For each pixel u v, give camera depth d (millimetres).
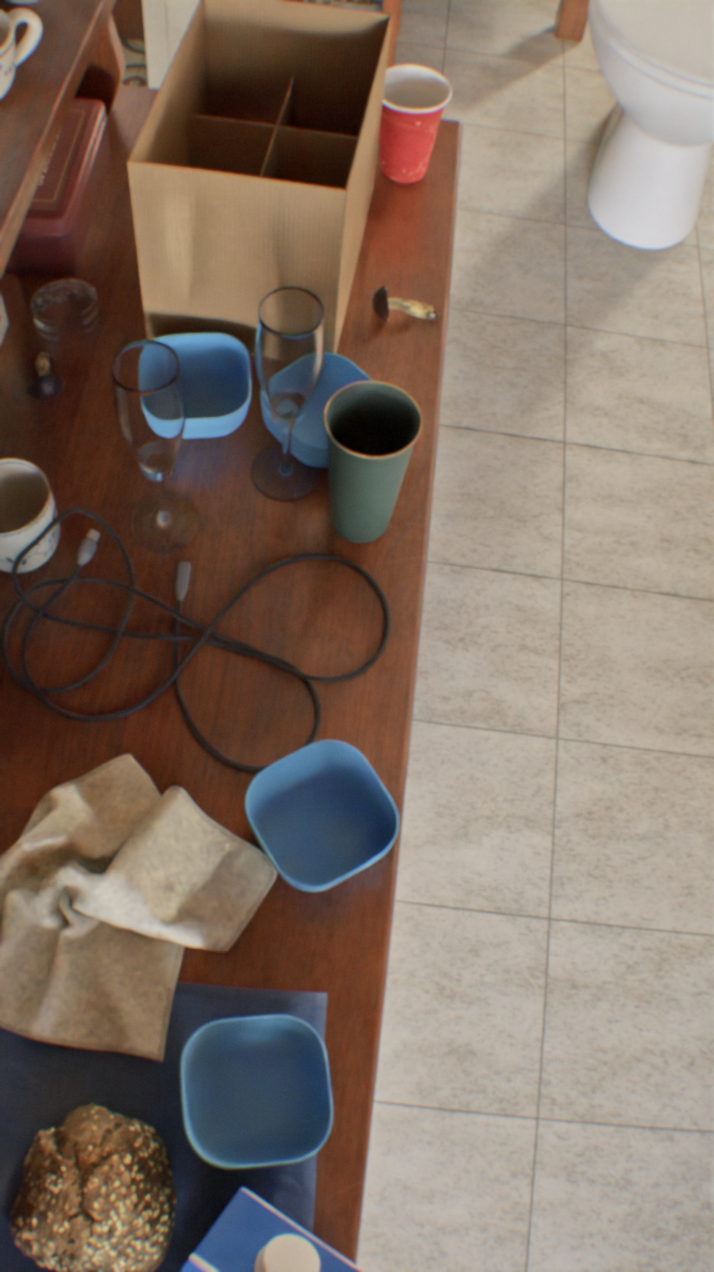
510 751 1882
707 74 1900
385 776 891
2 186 675
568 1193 1576
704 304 2361
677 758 1891
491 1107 1628
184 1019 800
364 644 941
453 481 2113
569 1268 1528
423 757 1869
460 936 1741
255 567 968
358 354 1077
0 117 706
